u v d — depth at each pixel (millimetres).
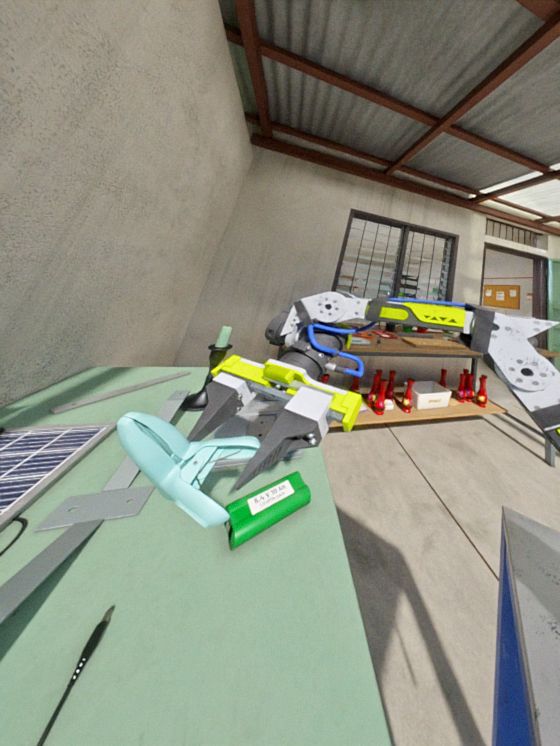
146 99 580
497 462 1275
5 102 334
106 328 683
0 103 330
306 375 244
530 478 1184
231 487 340
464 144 1540
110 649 186
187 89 724
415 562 745
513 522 334
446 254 2284
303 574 249
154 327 968
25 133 367
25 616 197
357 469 1102
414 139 1584
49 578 222
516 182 1945
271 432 189
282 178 1710
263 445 181
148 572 235
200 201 1042
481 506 983
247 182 1616
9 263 397
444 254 2314
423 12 815
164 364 1188
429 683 514
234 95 1063
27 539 250
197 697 170
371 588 666
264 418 469
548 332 2402
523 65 851
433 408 1506
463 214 2304
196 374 696
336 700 175
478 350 244
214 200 1196
